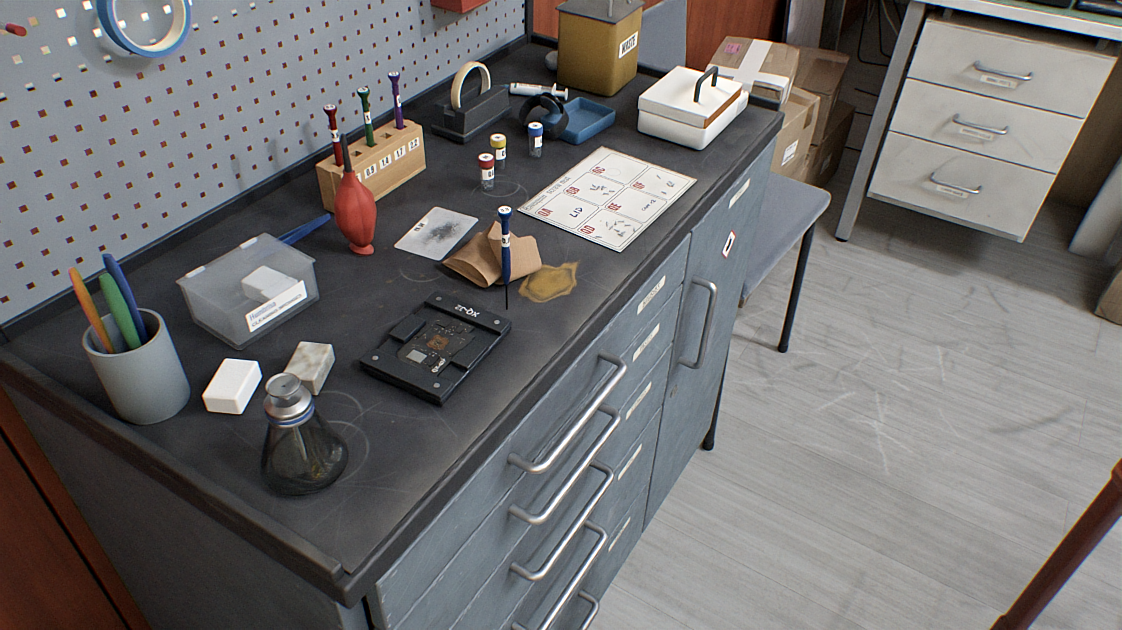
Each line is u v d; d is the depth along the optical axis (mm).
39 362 774
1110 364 2091
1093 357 2109
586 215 990
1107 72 1861
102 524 939
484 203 1007
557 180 1050
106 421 705
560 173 1067
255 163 979
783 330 2044
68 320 820
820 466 1806
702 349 1196
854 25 3803
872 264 2386
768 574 1597
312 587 654
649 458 1320
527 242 887
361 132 1110
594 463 1032
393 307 851
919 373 2042
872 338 2137
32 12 710
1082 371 2068
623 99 1237
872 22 3837
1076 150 2577
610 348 936
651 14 1636
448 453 705
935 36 2004
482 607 889
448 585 781
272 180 1004
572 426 820
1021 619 1316
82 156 794
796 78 2367
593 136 1146
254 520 633
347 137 1090
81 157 793
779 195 1757
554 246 943
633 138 1146
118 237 859
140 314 710
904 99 2125
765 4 2621
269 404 629
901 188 2261
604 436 922
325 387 761
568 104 1180
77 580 1060
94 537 1056
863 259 2404
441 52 1204
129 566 990
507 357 799
